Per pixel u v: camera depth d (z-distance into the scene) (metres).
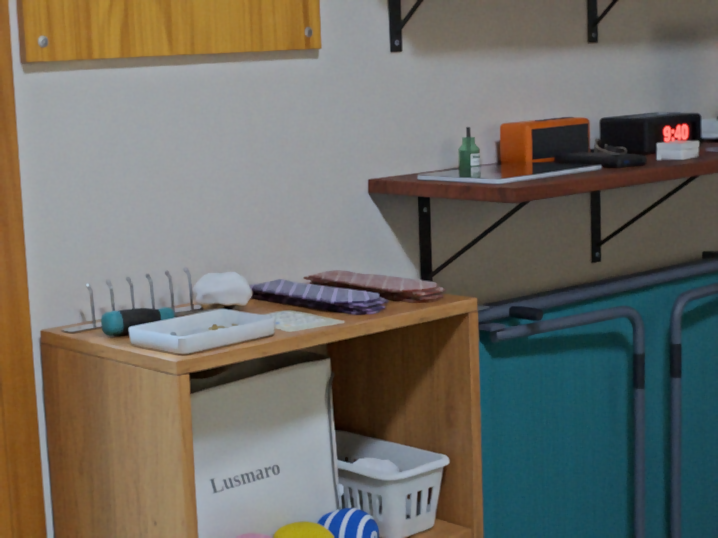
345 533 1.955
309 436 2.002
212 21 2.057
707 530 2.795
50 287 1.942
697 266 2.678
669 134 2.570
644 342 2.500
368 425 2.208
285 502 1.968
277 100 2.170
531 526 2.446
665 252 2.835
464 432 2.061
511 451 2.396
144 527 1.799
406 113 2.346
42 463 1.957
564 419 2.479
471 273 2.478
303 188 2.217
